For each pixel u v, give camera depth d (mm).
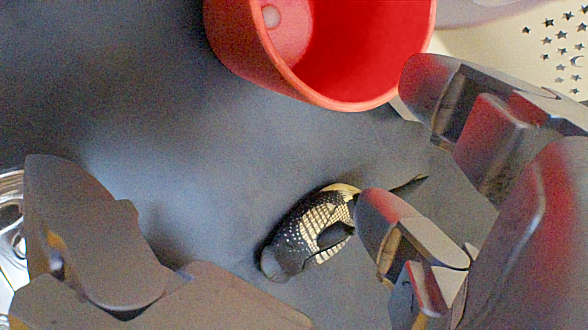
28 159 89
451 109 135
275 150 295
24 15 215
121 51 239
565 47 219
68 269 72
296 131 301
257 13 173
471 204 406
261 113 286
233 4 190
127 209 77
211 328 58
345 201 303
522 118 100
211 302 62
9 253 132
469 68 128
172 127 258
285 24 278
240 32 193
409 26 231
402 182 358
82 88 231
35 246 72
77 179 85
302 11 283
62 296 57
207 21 245
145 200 255
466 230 407
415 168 364
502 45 235
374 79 230
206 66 264
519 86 117
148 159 253
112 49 236
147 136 251
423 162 368
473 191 405
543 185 67
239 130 280
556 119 95
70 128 231
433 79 139
